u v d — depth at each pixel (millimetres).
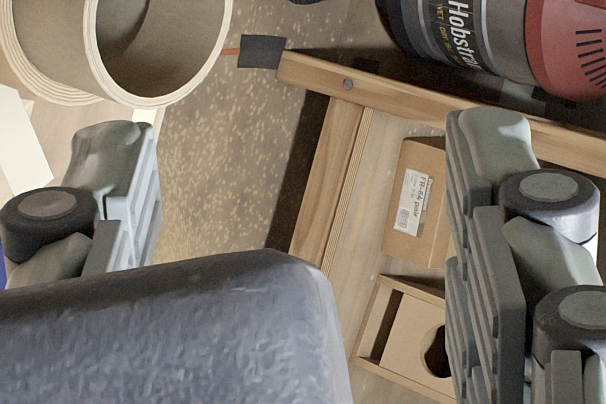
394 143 2121
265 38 2137
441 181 2089
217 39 680
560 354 184
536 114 2494
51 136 750
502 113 245
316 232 2119
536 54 2083
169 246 2109
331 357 73
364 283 2160
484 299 205
